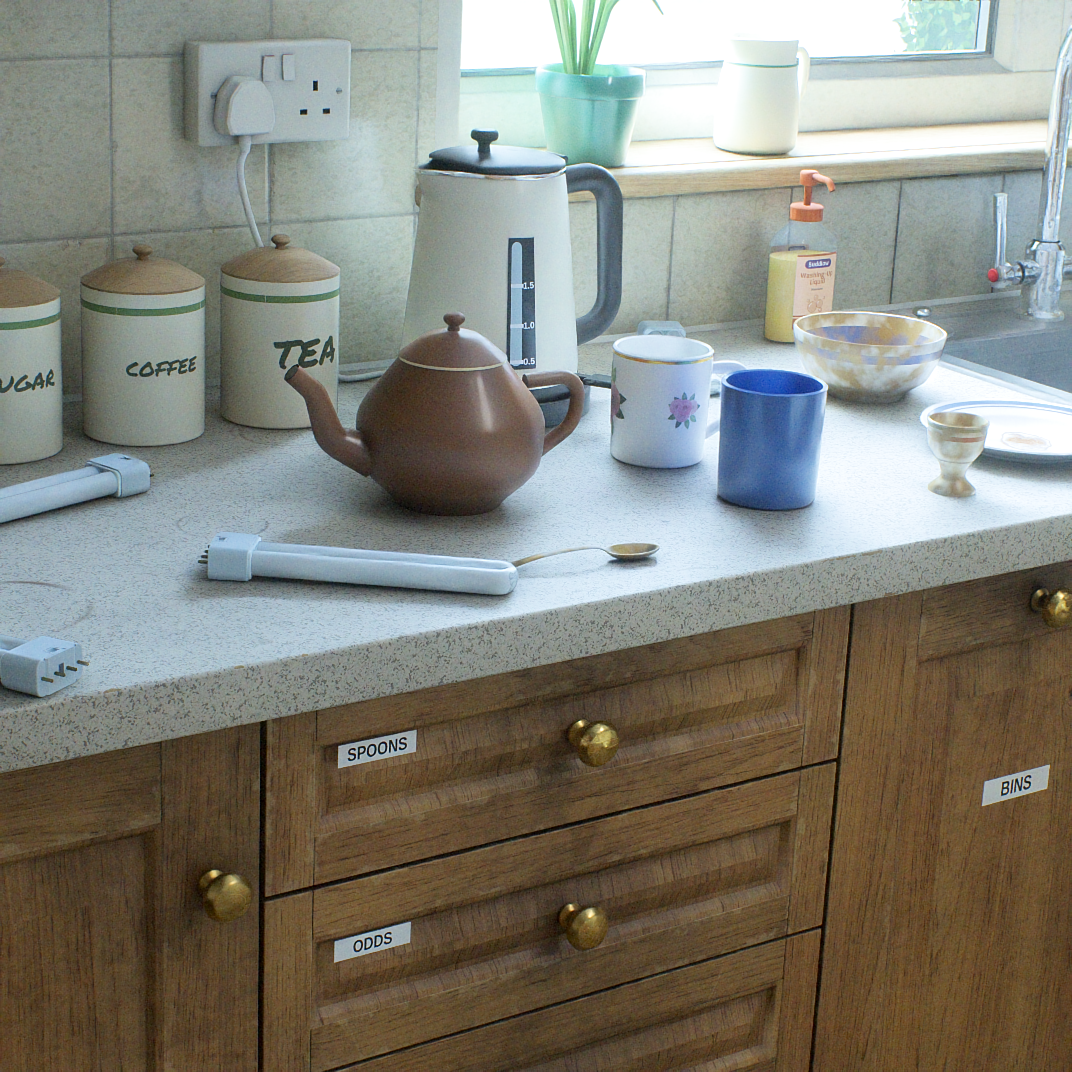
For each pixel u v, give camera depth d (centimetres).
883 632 180.7
